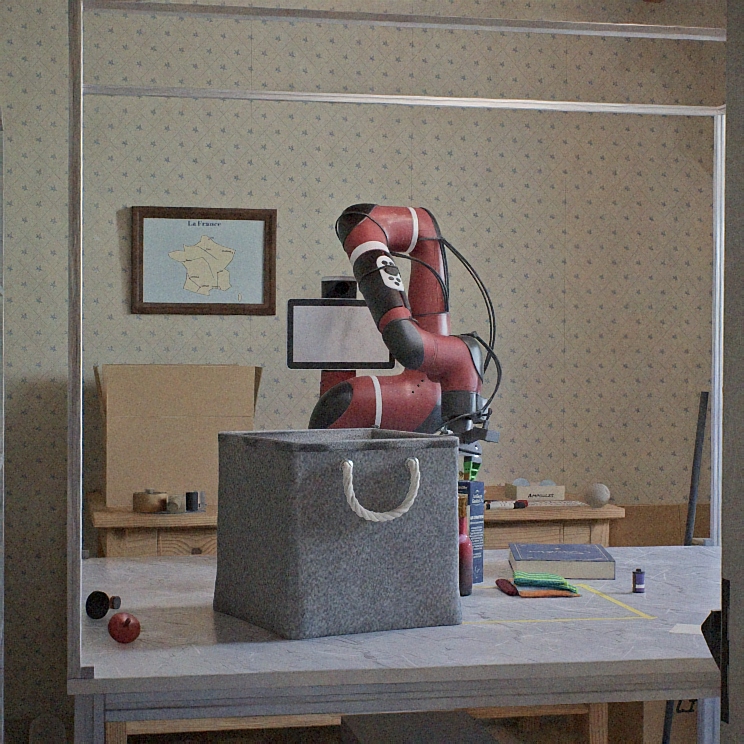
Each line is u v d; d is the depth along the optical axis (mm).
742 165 1142
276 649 2482
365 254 3349
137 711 2284
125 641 2516
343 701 2344
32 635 4850
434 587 2690
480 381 3248
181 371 4422
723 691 1199
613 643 2548
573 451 5209
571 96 5185
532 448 5179
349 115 5030
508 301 5153
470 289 5125
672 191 5266
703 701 3772
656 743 4652
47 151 4833
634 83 5231
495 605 2915
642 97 5238
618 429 5241
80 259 2247
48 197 4836
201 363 4945
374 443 2631
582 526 4452
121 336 4891
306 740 4948
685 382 5288
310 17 2784
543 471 5189
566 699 2407
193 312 4916
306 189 5005
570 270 5196
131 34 4880
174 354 4926
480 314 5133
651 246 5254
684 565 3465
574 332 5202
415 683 2361
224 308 4940
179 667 2340
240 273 4957
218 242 4937
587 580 3234
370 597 2634
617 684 2423
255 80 4964
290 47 4986
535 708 4460
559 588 3018
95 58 4859
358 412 3408
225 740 4945
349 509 2612
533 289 5170
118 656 2421
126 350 4895
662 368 5270
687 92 5271
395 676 2345
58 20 4833
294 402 5009
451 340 3229
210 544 4230
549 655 2446
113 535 4169
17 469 4832
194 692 2299
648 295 5255
